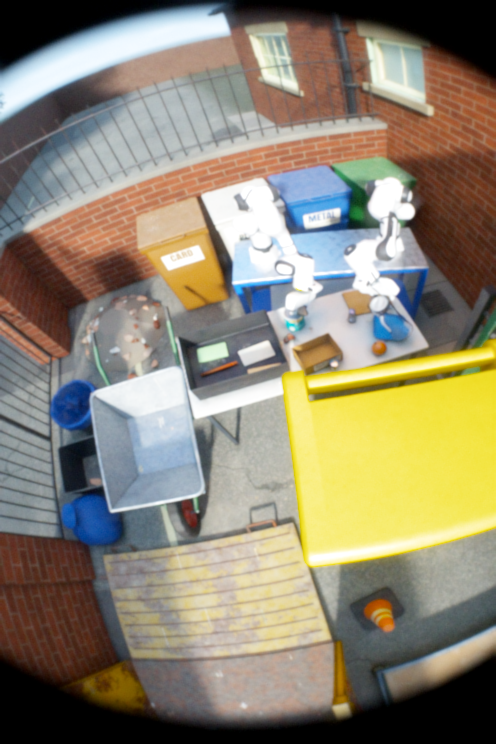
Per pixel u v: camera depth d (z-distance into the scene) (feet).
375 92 6.548
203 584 6.261
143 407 7.514
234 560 6.456
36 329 8.993
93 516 6.729
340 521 2.904
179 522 6.129
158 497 5.848
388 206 4.389
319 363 5.519
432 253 9.139
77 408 8.917
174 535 7.090
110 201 8.339
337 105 9.187
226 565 6.430
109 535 6.755
